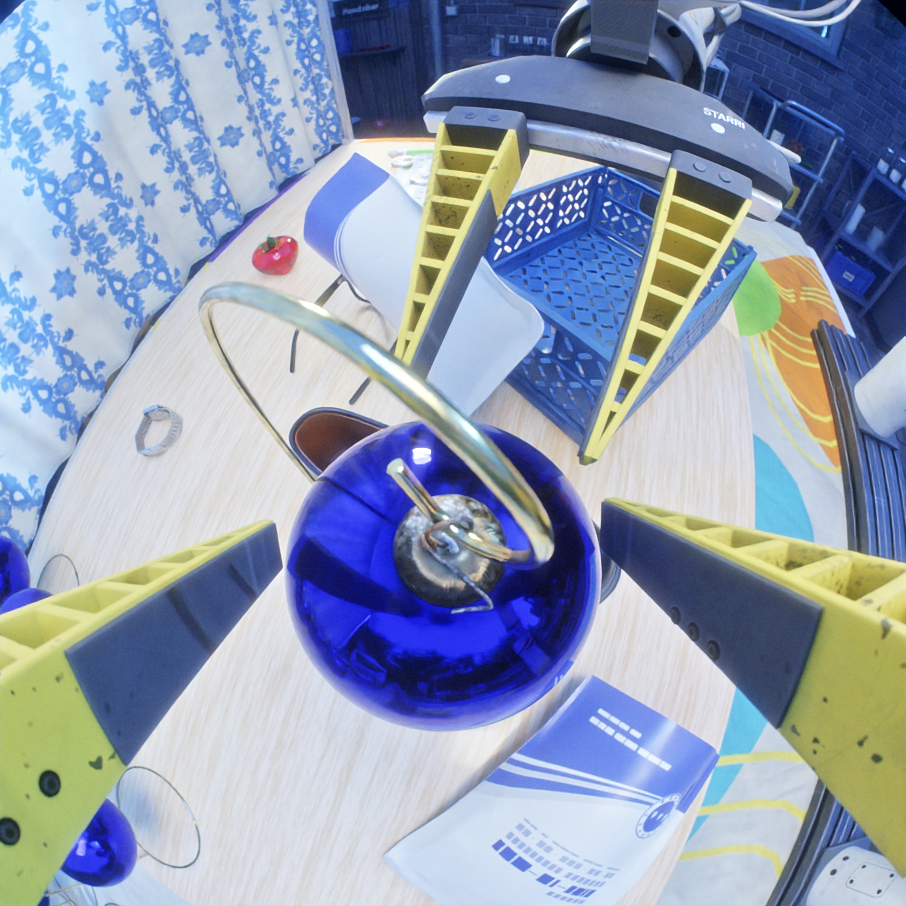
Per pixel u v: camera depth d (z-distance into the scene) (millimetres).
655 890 187
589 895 161
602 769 198
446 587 74
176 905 172
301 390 432
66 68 148
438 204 111
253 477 388
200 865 205
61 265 323
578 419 358
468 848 199
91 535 367
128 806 225
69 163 255
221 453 403
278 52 455
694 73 107
